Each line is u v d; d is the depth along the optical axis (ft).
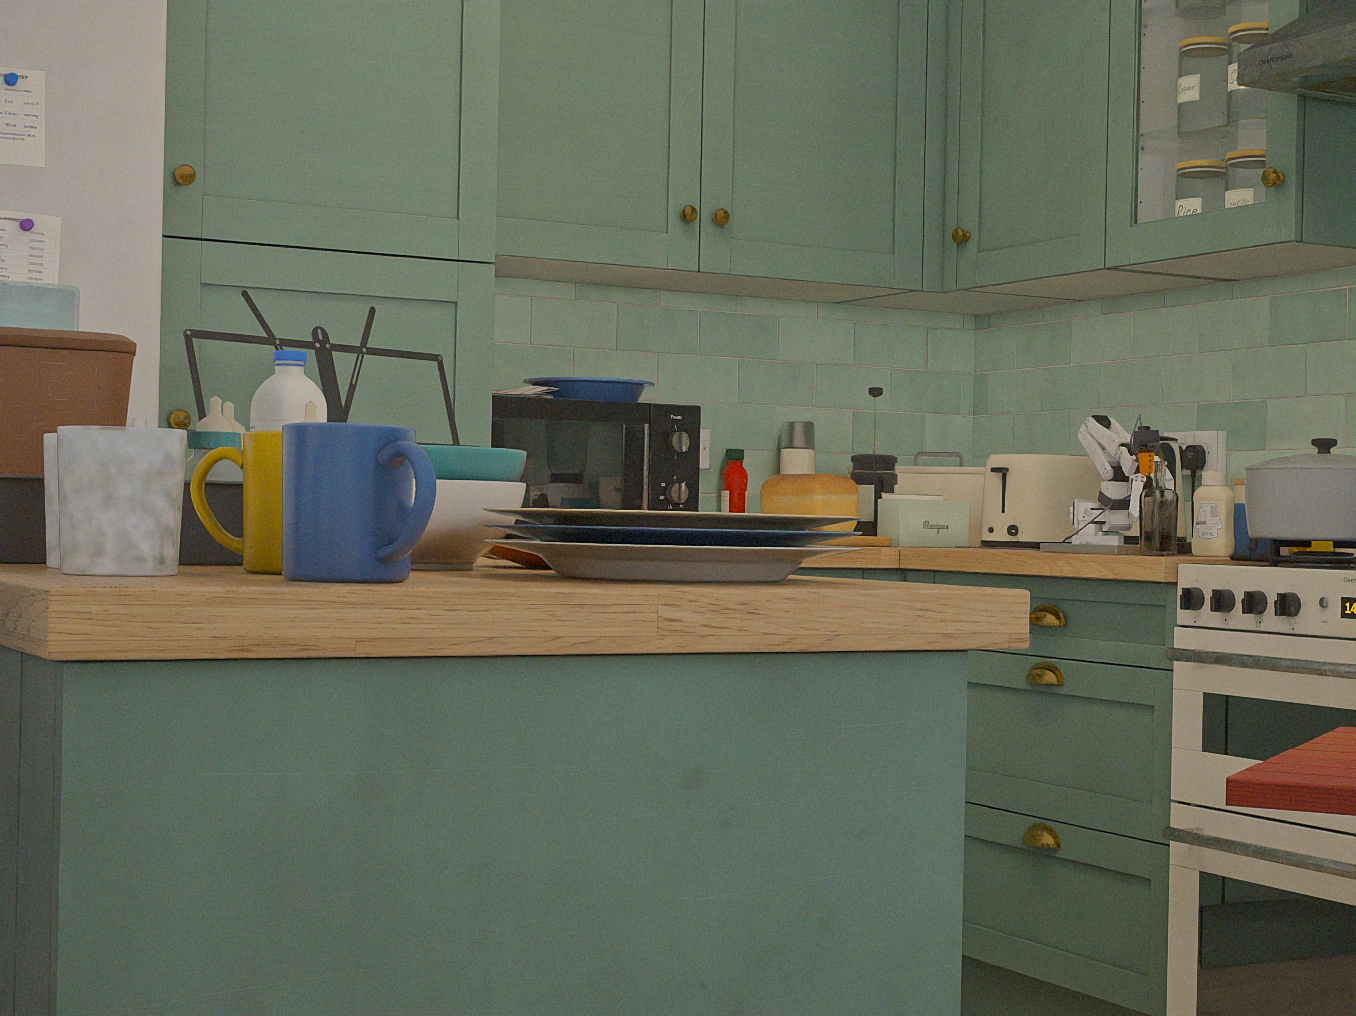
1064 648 12.159
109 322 10.858
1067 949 12.125
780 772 4.432
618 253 13.517
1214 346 13.830
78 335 6.404
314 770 3.951
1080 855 11.998
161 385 11.316
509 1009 4.144
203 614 3.799
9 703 4.155
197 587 3.797
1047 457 13.698
